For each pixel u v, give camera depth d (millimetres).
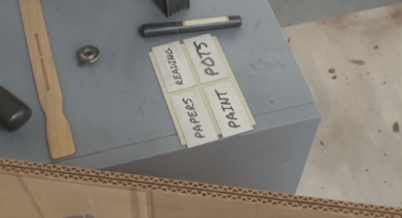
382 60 1665
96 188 398
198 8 790
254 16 783
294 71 730
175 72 723
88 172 397
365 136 1515
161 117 686
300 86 717
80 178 394
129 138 669
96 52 729
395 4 1795
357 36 1716
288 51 749
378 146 1499
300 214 391
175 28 749
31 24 762
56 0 793
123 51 743
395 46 1696
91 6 788
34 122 679
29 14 772
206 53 742
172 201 399
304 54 1672
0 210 445
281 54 746
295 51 1678
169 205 404
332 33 1721
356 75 1632
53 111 684
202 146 670
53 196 415
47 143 663
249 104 700
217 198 388
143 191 393
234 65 734
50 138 662
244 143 693
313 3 1784
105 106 694
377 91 1601
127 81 716
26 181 403
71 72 722
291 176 810
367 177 1446
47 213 438
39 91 700
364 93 1596
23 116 643
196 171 717
